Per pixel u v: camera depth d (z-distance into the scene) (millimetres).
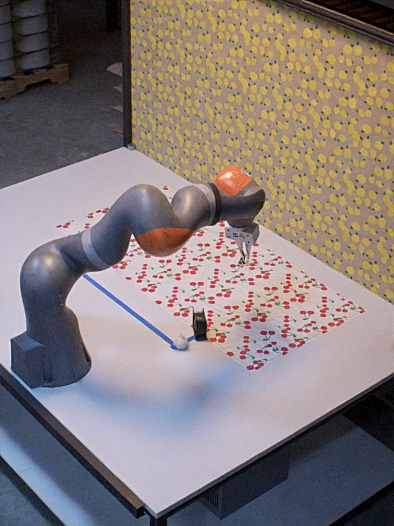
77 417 3099
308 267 3850
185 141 4326
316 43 3504
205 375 3289
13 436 3875
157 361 3345
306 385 3258
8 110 6972
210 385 3247
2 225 4058
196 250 3931
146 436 3036
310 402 3187
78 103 7090
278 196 3960
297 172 3821
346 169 3605
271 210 4024
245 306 3622
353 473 3751
